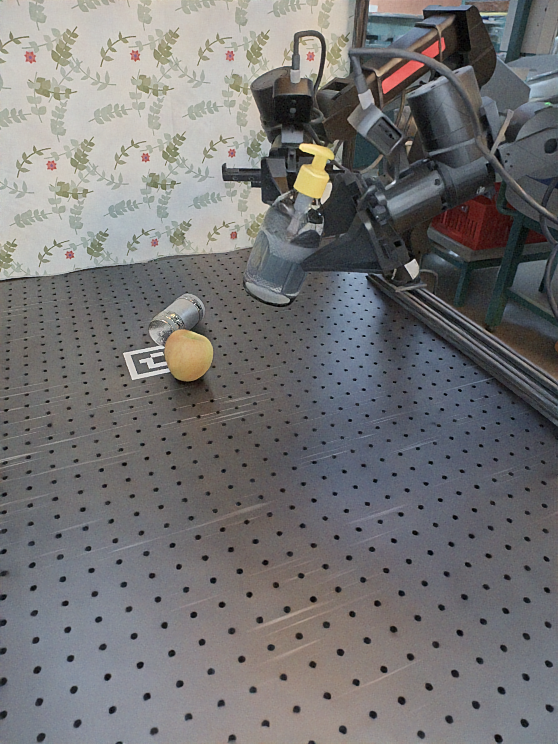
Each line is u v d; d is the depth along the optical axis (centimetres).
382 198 47.5
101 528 49.9
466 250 233.2
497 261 239.8
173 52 87.3
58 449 58.9
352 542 49.5
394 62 67.9
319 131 69.3
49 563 46.4
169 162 97.5
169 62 88.0
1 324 82.4
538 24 270.3
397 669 39.5
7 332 80.3
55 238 95.2
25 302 88.9
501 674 39.3
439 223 255.7
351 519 51.8
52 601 43.4
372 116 43.2
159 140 94.7
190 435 61.6
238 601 44.0
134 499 53.1
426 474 57.3
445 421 65.1
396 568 47.2
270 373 72.9
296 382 71.3
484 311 244.7
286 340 80.6
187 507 52.5
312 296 93.8
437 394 69.9
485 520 52.0
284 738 35.4
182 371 67.1
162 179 98.8
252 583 45.5
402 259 45.3
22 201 89.9
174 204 102.3
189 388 69.4
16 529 49.4
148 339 79.7
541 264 297.5
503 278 212.4
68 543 48.3
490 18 882.0
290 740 35.3
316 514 52.2
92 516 51.1
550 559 48.2
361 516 52.1
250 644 40.9
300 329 83.6
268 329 83.3
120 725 35.7
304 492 54.6
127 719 36.0
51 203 91.7
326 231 55.8
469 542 49.7
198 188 101.5
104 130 89.1
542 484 56.4
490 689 38.3
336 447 60.6
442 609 44.5
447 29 69.4
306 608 43.7
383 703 37.4
